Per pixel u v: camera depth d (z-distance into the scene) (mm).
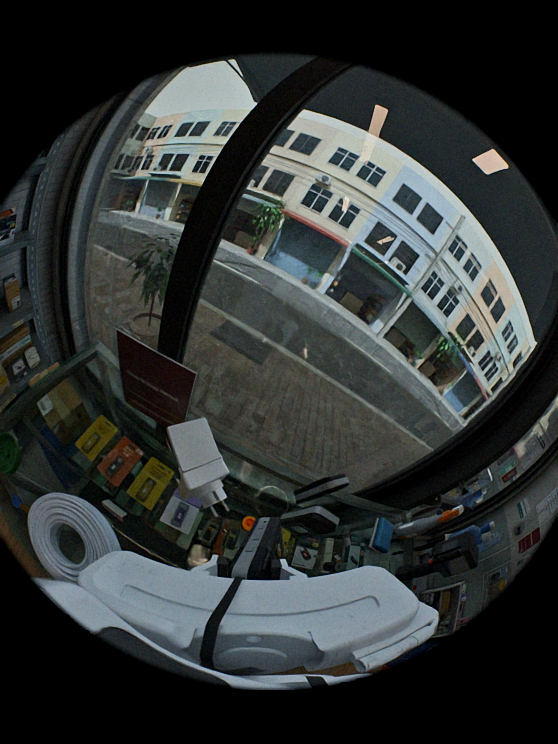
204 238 342
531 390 209
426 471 548
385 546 294
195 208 303
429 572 169
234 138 186
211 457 227
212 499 201
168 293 439
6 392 250
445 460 489
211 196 282
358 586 57
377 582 56
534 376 198
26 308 305
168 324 494
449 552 152
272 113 131
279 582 72
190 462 207
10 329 219
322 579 72
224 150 209
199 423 241
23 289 307
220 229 339
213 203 292
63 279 546
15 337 326
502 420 313
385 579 56
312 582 70
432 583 624
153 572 55
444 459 494
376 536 323
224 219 324
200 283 424
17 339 346
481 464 330
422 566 200
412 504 526
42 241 299
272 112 129
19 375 347
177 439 212
